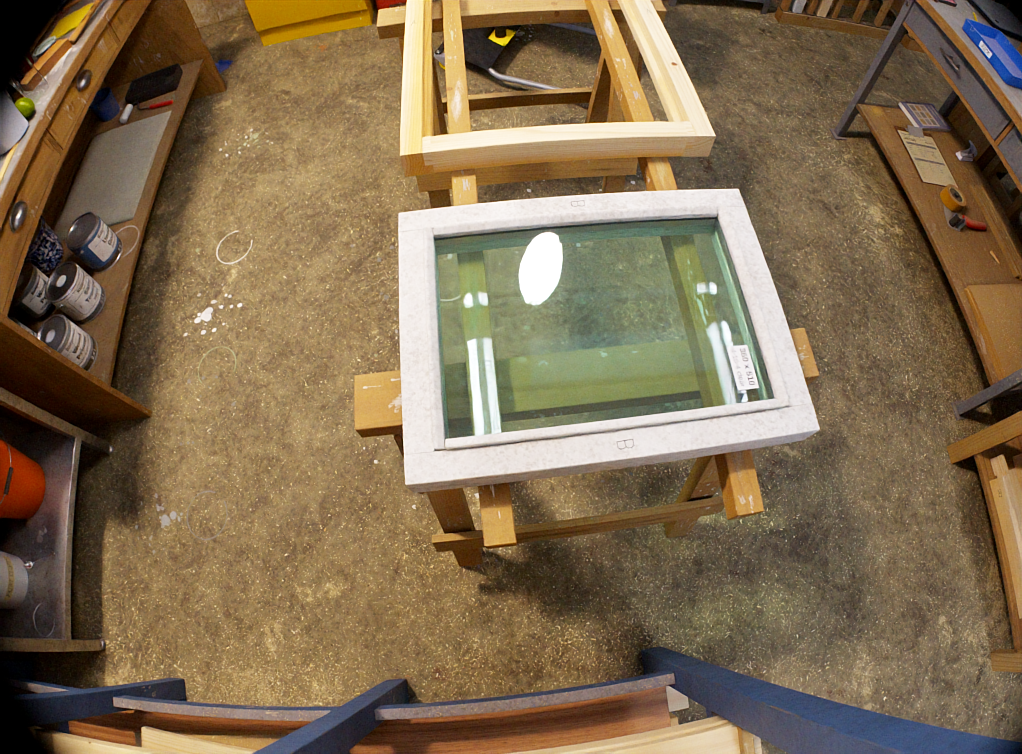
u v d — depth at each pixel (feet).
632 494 5.101
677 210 2.857
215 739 3.467
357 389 2.807
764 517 5.028
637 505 5.063
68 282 4.439
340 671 4.419
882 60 5.650
